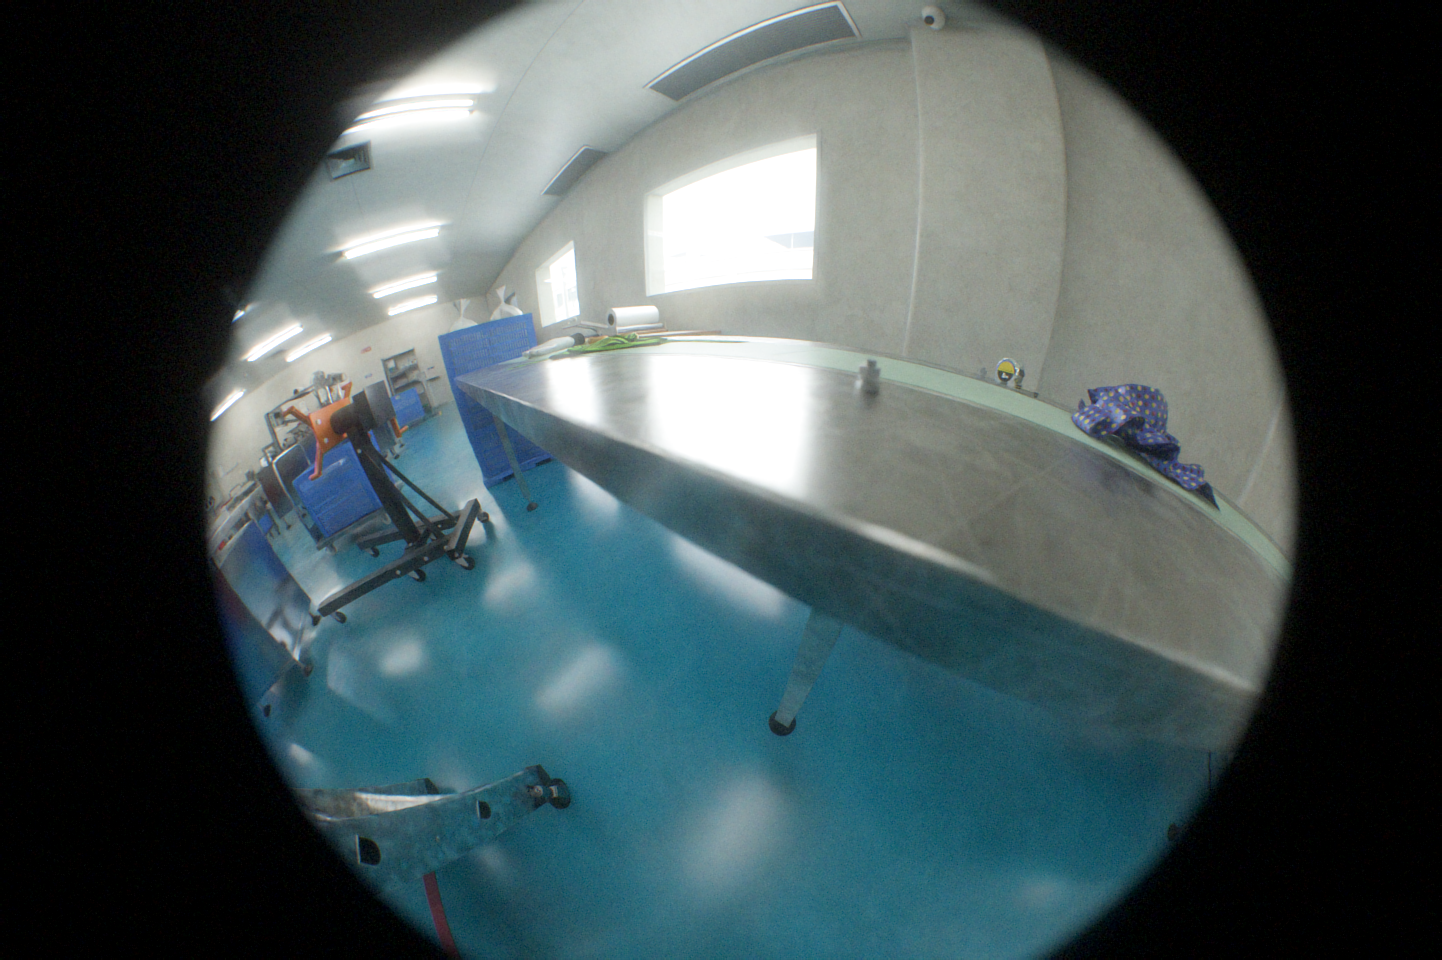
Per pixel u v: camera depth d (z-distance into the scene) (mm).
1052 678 50
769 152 1141
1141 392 166
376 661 451
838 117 720
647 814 395
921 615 72
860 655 757
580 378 276
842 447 113
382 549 910
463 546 910
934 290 951
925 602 69
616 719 580
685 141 1149
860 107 629
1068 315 712
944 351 1064
